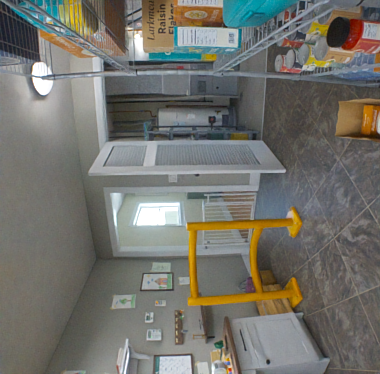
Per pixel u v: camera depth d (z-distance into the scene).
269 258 2.777
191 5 0.547
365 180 1.267
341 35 0.512
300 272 2.025
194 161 2.440
